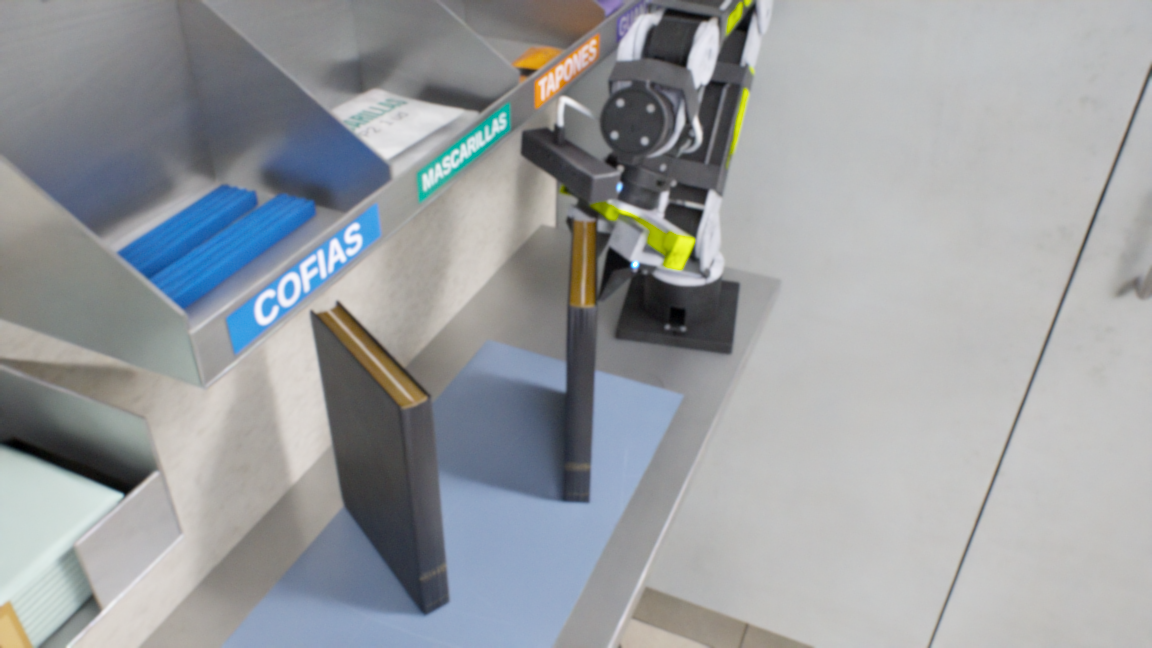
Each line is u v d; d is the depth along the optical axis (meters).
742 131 1.214
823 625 1.632
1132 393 1.180
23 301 0.543
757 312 1.179
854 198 1.198
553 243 1.317
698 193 1.056
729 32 0.914
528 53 0.932
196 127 0.684
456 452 0.958
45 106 0.565
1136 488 1.246
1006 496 1.337
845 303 1.283
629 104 0.804
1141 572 1.310
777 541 1.572
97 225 0.622
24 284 0.533
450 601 0.804
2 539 0.511
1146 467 1.224
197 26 0.642
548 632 0.779
